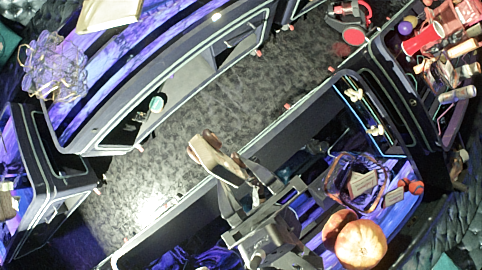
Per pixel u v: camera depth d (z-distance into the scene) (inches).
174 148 44.95
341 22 42.27
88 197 44.21
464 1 15.17
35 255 42.26
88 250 42.77
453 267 19.48
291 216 20.03
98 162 45.00
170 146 45.01
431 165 28.51
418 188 17.96
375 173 18.81
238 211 10.37
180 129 45.30
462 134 32.74
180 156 44.77
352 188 18.66
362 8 35.59
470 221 24.74
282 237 5.77
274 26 47.24
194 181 44.22
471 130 28.43
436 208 26.94
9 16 25.50
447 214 26.02
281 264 7.95
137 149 45.09
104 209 43.88
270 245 5.59
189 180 44.26
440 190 28.99
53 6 32.24
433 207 27.85
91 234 43.24
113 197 44.14
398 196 19.64
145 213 43.70
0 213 19.84
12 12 25.69
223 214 9.85
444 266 21.54
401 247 28.10
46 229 36.35
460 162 24.32
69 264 42.21
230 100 45.66
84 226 43.46
